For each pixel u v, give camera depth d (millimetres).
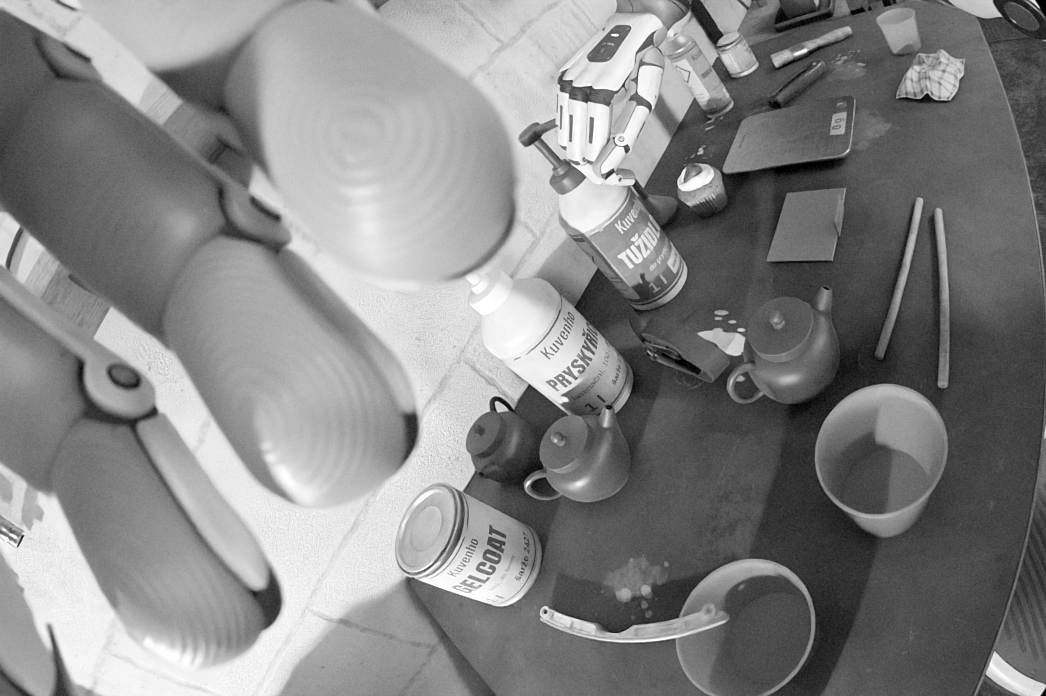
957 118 349
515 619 457
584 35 720
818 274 430
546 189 707
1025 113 857
